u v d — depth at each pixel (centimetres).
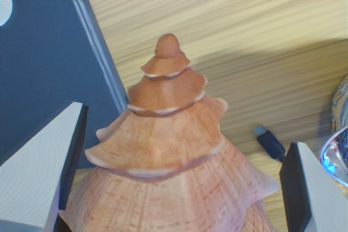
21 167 13.6
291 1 35.1
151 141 15.1
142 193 15.5
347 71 36.7
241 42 37.7
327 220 14.1
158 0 37.7
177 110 15.0
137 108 14.9
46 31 38.8
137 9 38.5
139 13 38.6
